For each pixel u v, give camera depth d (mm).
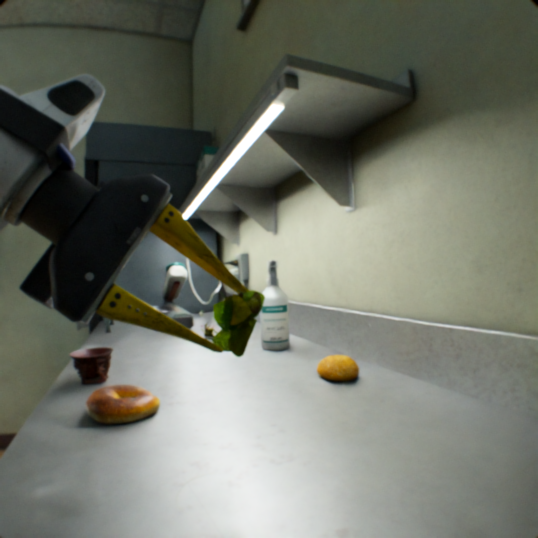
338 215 756
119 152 1518
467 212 456
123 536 216
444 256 498
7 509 225
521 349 376
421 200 534
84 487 274
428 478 271
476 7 397
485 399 422
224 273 298
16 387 1917
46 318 2005
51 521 222
